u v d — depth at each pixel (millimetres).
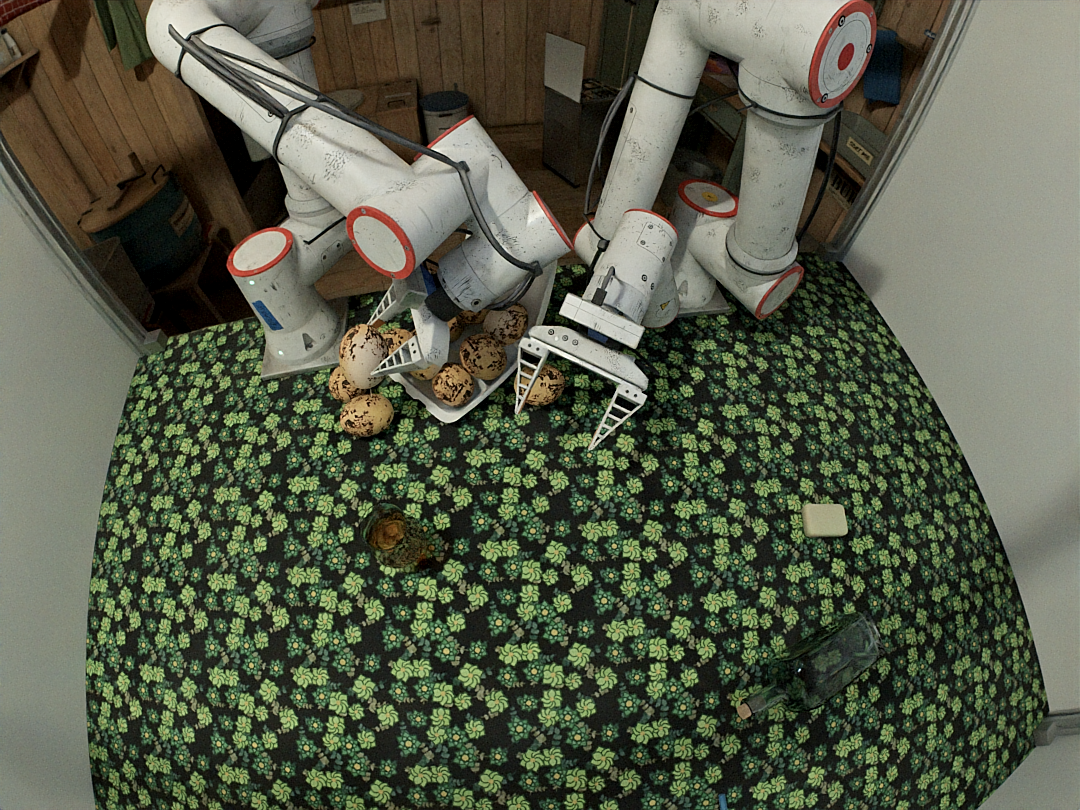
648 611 562
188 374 750
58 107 909
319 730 460
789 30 265
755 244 566
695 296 811
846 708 468
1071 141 312
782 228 518
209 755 416
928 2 715
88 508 560
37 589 398
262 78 250
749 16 286
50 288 504
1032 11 264
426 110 2258
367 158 341
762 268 592
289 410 713
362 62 2205
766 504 642
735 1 288
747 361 788
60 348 532
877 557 588
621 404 733
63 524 490
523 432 703
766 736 460
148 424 688
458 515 630
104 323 658
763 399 745
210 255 1777
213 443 674
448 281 478
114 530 575
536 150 2624
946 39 445
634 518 632
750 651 527
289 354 722
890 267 821
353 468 663
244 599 545
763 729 466
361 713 479
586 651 534
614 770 449
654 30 394
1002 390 576
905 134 637
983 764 365
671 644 537
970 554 574
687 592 575
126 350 728
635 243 502
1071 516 420
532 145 2661
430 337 492
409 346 513
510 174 428
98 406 628
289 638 523
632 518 632
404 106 2119
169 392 727
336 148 332
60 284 530
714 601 567
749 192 496
